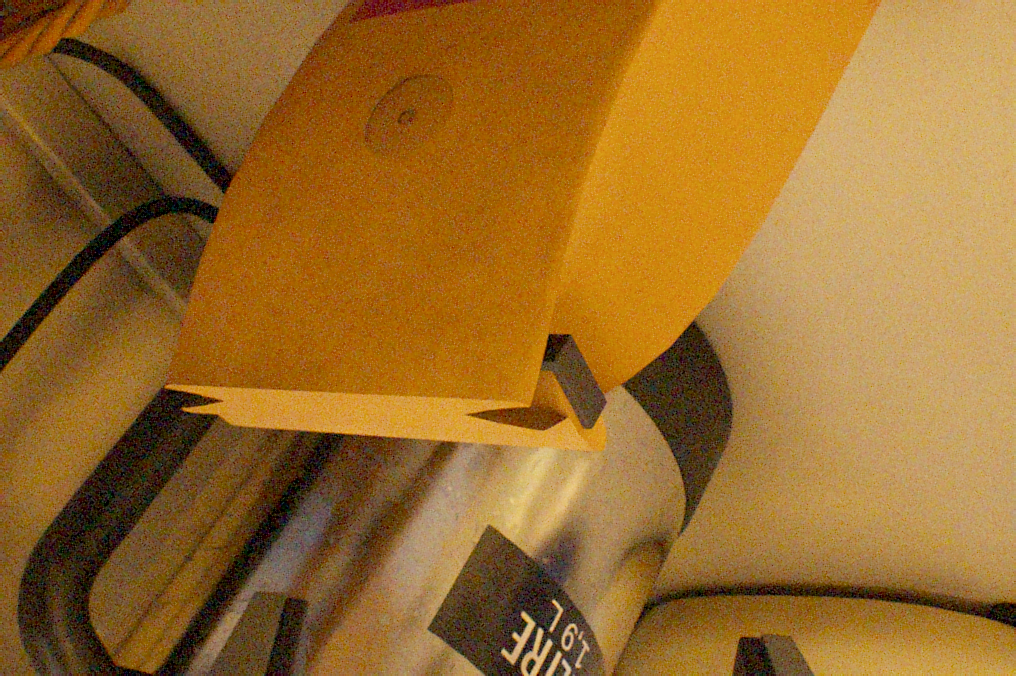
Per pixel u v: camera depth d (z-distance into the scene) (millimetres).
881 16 389
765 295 489
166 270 606
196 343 287
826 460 539
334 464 445
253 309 281
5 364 494
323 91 304
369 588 417
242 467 463
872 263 456
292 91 311
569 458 462
